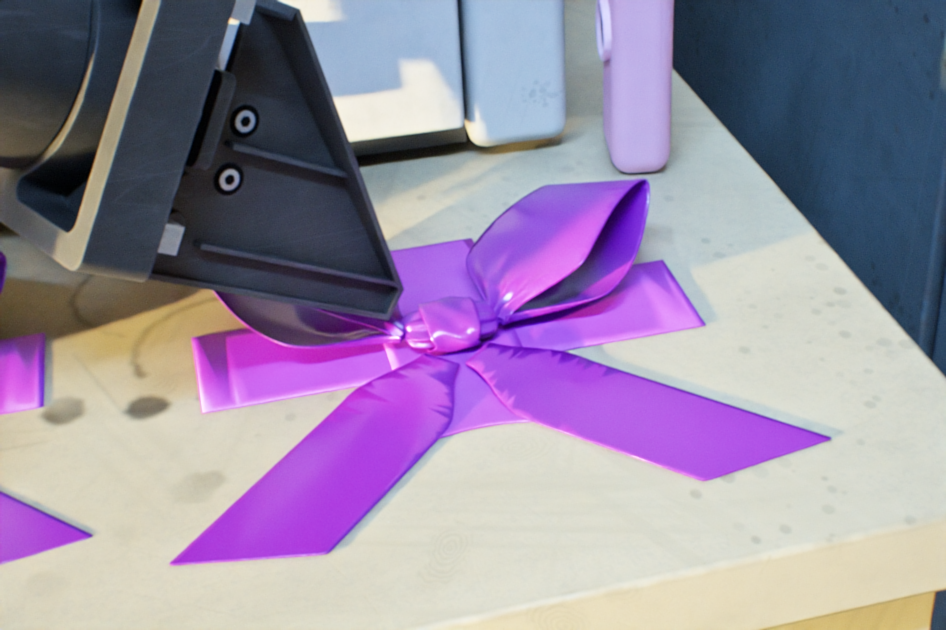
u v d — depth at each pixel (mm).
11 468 401
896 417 402
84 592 360
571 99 571
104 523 381
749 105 711
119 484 393
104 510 385
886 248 598
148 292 470
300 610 352
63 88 346
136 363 438
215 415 416
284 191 389
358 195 398
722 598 365
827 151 635
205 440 407
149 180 343
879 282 609
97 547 373
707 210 497
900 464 386
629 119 502
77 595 359
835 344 431
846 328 438
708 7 740
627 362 428
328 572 362
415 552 367
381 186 520
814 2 622
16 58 336
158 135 340
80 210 342
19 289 475
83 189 369
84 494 390
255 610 353
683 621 365
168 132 342
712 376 421
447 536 371
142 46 332
